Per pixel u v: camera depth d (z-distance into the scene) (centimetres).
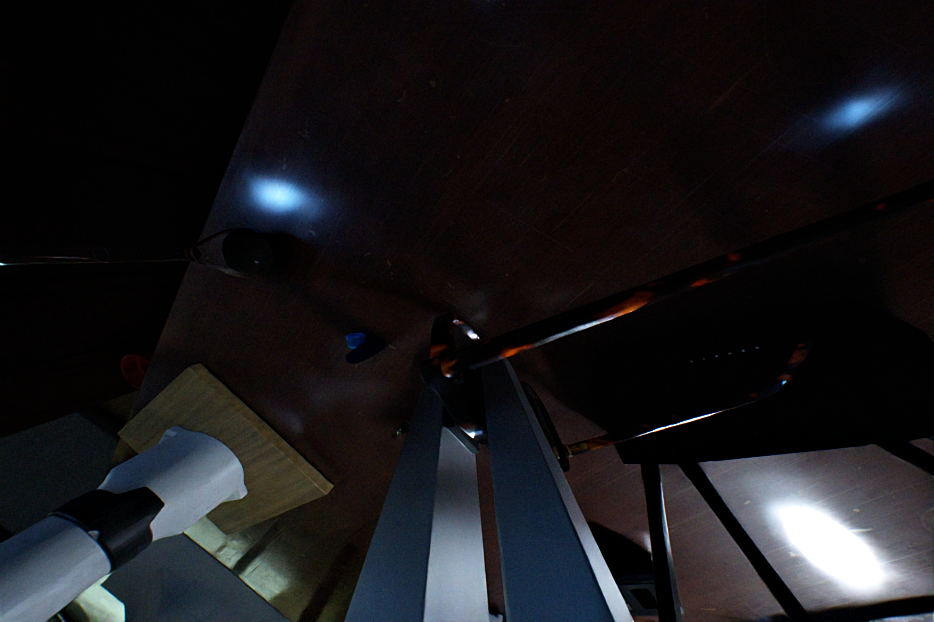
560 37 21.6
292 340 36.8
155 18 80.8
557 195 24.5
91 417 217.8
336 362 35.9
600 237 24.5
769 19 18.6
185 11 85.3
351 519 43.3
